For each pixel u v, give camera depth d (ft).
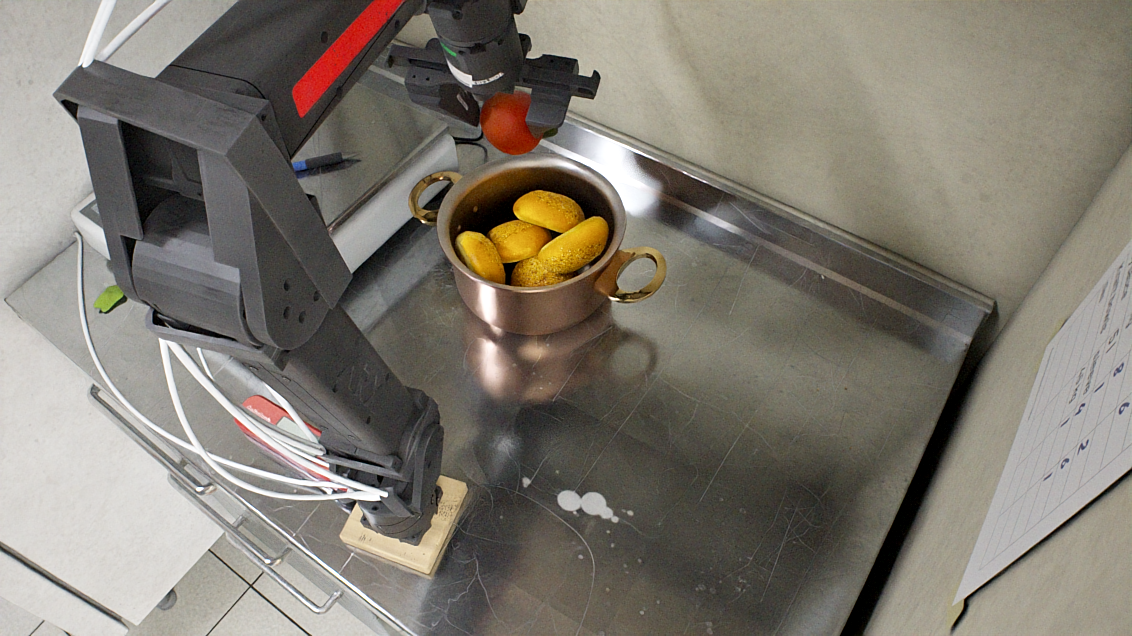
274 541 3.918
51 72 2.564
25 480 3.236
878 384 2.472
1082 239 1.904
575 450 2.350
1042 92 1.909
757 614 2.053
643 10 2.484
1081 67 1.804
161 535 4.207
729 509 2.232
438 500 2.172
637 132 2.894
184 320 1.135
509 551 2.167
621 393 2.465
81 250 2.843
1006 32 1.861
